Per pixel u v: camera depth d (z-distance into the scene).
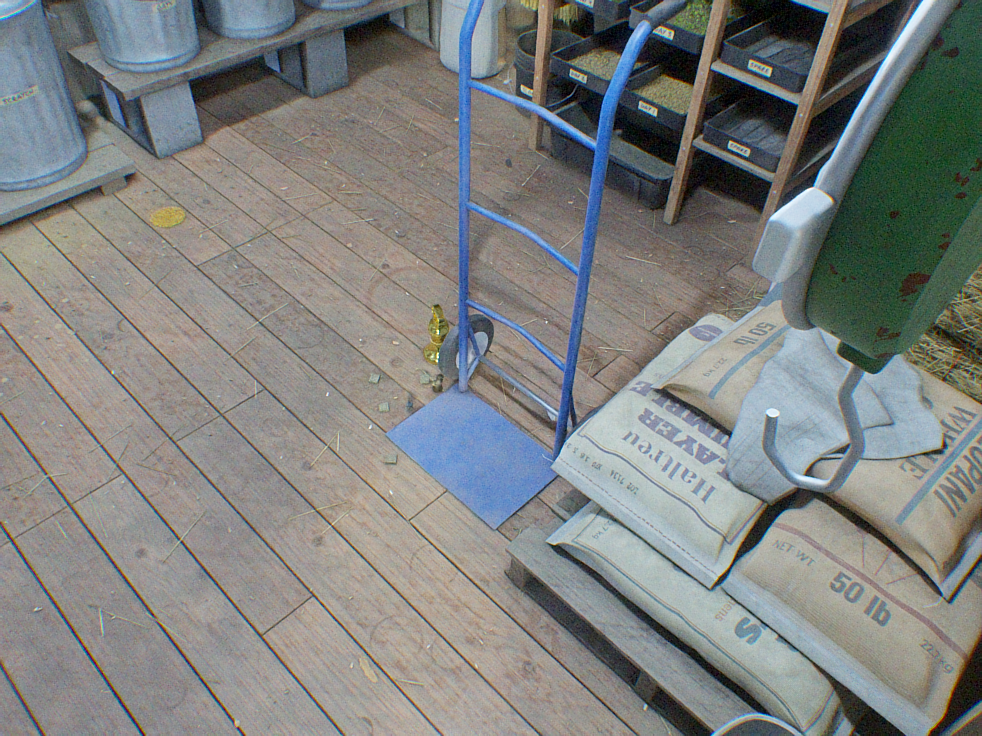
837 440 1.469
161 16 2.719
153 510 1.912
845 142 0.240
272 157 3.023
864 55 2.480
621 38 3.052
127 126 3.039
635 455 1.631
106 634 1.692
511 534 1.909
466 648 1.706
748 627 1.500
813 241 0.247
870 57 2.472
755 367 1.619
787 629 1.475
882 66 0.232
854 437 0.398
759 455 1.534
